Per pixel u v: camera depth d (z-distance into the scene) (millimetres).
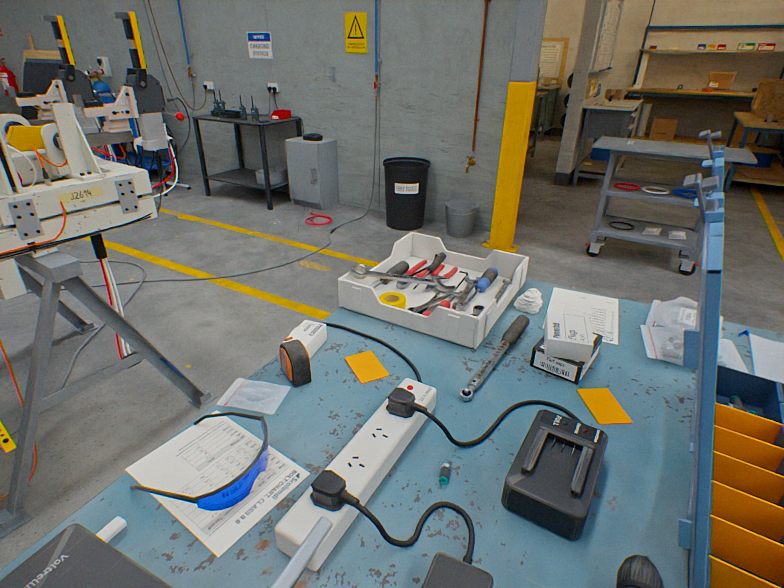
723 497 562
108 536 532
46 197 1365
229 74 4690
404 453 670
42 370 1459
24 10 5971
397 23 3637
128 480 622
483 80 3483
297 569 257
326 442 687
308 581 507
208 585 502
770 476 577
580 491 547
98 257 1700
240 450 670
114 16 1587
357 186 4447
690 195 3157
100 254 1696
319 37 4023
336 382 811
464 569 485
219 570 516
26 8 5934
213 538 549
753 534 501
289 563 258
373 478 593
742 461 591
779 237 3939
